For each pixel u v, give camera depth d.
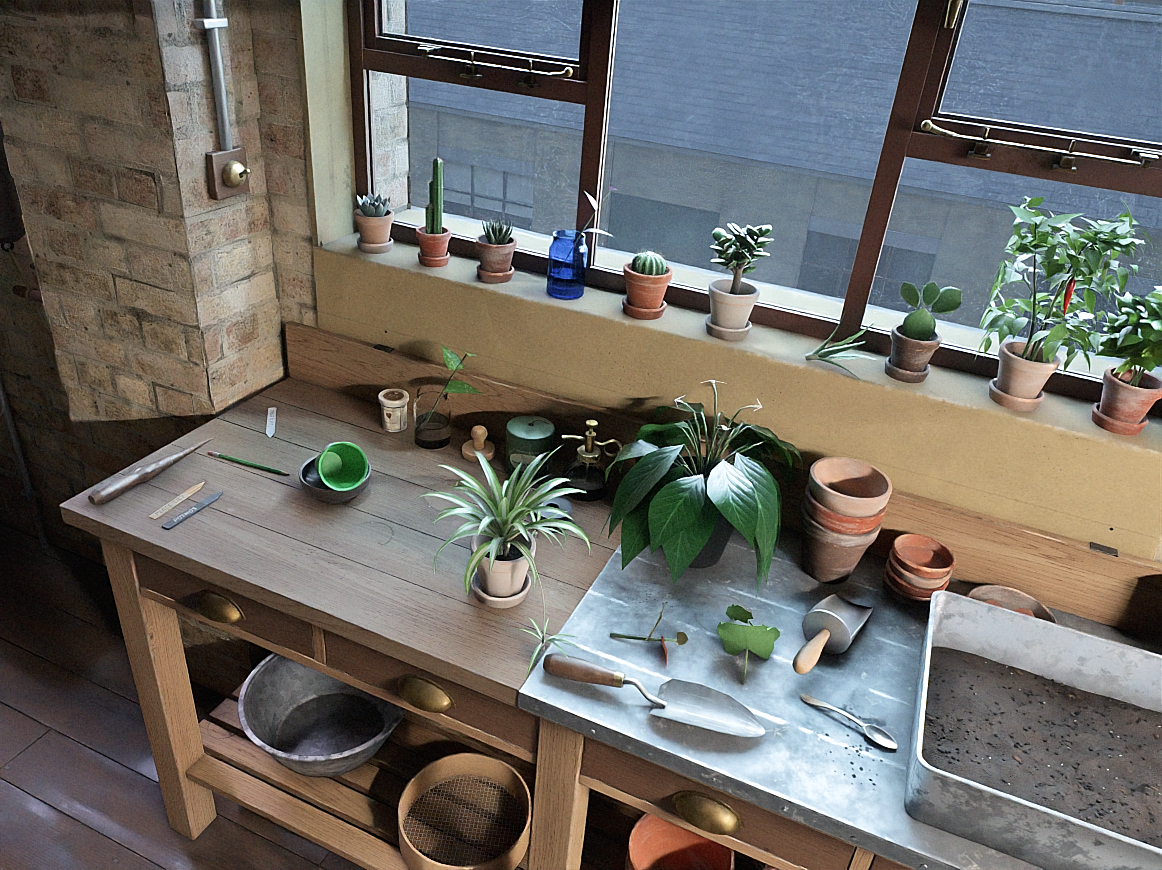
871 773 1.119
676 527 1.292
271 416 1.774
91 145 1.595
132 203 1.624
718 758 1.120
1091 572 1.387
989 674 1.273
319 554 1.409
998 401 1.382
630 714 1.171
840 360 1.483
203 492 1.530
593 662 1.249
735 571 1.459
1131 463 1.309
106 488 1.473
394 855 1.684
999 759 1.139
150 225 1.624
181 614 2.159
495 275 1.658
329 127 1.702
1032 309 1.332
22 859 1.833
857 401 1.441
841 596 1.424
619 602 1.367
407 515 1.520
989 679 1.259
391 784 1.821
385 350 1.783
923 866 1.029
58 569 2.619
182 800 1.835
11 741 2.082
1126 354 1.268
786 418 1.506
